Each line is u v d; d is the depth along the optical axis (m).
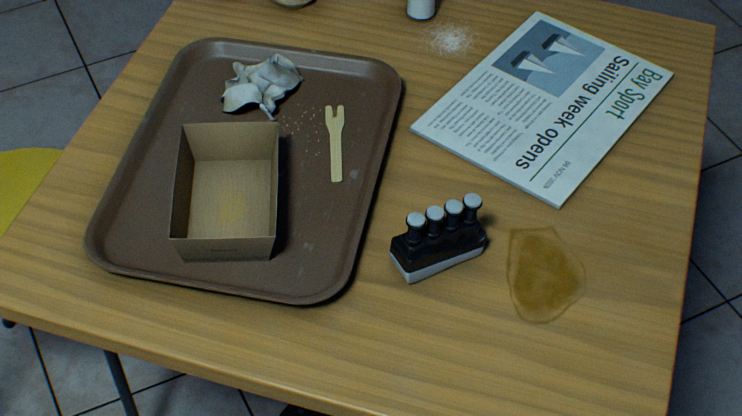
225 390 1.829
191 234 1.088
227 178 1.145
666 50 1.317
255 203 1.120
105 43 2.489
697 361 1.881
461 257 1.063
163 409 1.800
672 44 1.326
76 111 2.322
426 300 1.039
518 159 1.167
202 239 1.023
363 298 1.040
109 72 2.416
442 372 0.981
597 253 1.084
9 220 1.497
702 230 2.101
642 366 0.987
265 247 1.042
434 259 1.041
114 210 1.103
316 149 1.179
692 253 2.059
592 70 1.276
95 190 1.136
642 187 1.150
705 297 1.983
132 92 1.248
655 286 1.054
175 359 0.991
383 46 1.313
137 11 2.577
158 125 1.197
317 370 0.981
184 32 1.328
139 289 1.044
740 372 1.864
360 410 0.953
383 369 0.983
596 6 1.379
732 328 1.932
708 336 1.919
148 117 1.186
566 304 1.038
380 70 1.253
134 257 1.067
